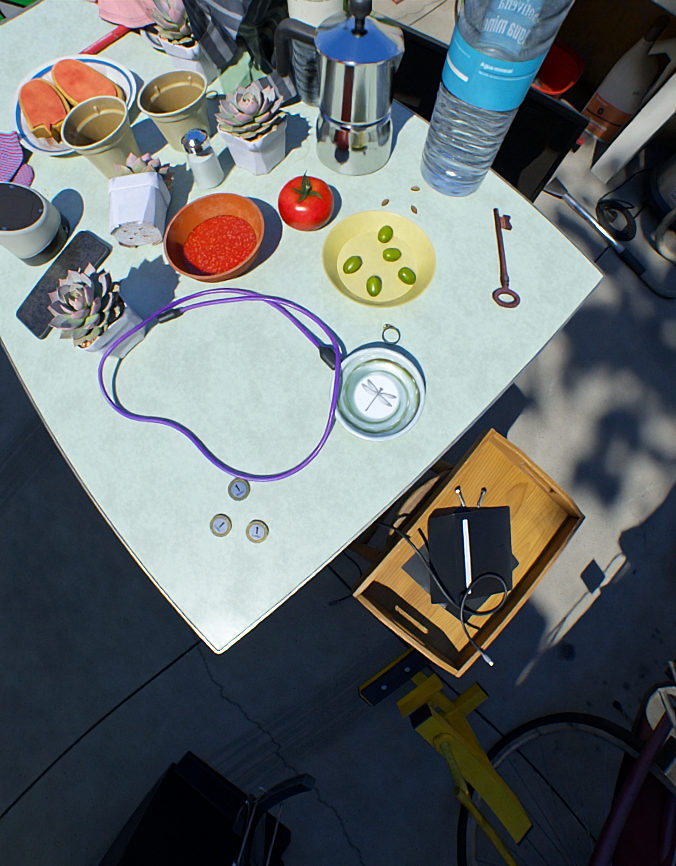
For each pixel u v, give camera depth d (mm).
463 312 422
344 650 1050
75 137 398
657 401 1155
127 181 377
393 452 398
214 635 370
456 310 422
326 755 990
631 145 1122
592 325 1200
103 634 1054
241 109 363
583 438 1139
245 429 403
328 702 1022
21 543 1099
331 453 399
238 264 414
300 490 393
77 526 1110
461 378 410
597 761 970
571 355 1183
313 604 1073
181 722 1008
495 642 1044
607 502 1105
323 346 416
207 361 415
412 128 467
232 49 370
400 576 658
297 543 385
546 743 981
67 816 963
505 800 660
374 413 396
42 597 1071
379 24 286
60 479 1134
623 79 1149
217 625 372
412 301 424
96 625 1059
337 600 1068
